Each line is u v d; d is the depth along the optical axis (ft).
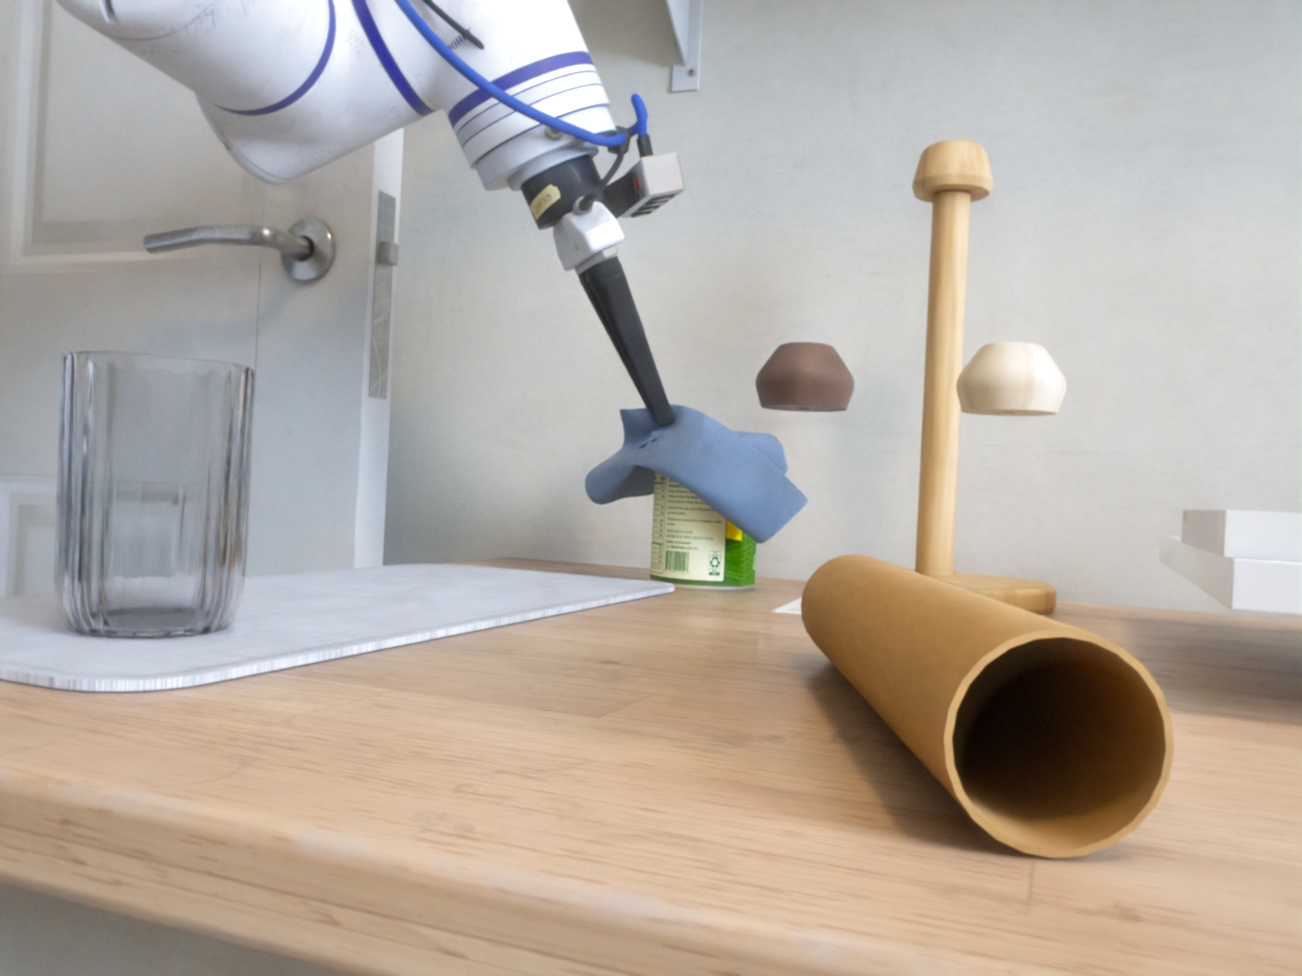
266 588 1.813
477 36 2.054
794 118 2.780
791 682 1.218
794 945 0.525
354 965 0.621
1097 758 0.730
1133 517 2.456
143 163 3.088
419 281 3.209
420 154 3.217
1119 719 0.712
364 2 2.058
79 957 0.895
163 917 0.678
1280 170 2.359
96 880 0.698
